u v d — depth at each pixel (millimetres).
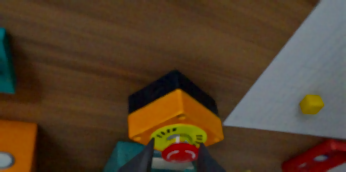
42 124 350
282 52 290
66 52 257
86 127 368
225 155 502
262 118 402
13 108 317
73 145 405
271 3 239
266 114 394
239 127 419
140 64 282
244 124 410
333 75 336
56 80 287
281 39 276
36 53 254
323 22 262
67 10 221
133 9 228
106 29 241
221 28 255
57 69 274
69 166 462
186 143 297
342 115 425
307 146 513
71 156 433
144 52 269
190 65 292
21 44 243
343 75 338
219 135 319
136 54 270
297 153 536
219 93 340
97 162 462
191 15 239
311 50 293
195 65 293
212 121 316
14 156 316
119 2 221
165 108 280
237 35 265
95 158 449
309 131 458
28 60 260
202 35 260
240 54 287
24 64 263
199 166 272
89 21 232
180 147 285
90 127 370
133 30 245
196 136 310
